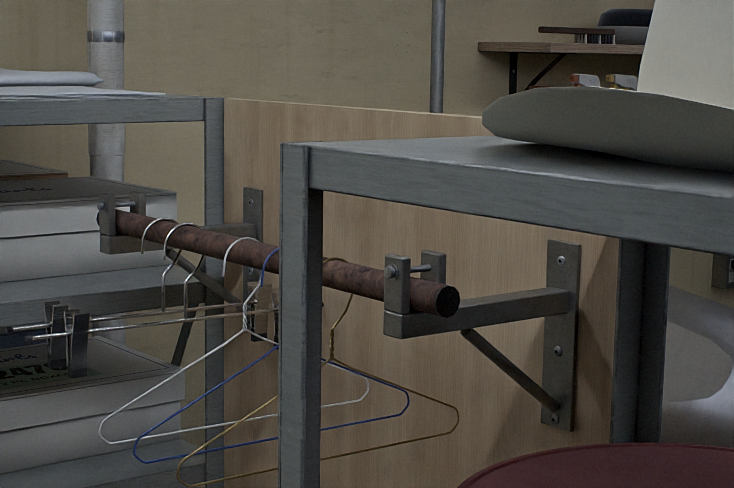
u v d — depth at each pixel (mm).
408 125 1384
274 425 1638
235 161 1661
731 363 1735
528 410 1273
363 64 2849
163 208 1799
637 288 1154
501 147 891
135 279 1706
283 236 905
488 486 950
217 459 1748
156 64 2534
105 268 1758
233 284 1688
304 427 908
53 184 1878
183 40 2564
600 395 1196
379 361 1456
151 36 2519
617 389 1155
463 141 943
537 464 1003
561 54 2993
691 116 661
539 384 1258
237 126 1651
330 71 2796
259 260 1270
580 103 712
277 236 1598
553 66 3035
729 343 1764
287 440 922
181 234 1390
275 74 2710
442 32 1481
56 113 1545
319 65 2776
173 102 1642
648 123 693
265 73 2694
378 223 1438
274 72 2707
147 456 1765
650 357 1158
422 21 2937
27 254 1683
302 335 897
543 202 711
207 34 2596
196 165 2620
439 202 779
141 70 2515
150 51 2522
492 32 3075
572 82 3053
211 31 2601
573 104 718
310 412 943
